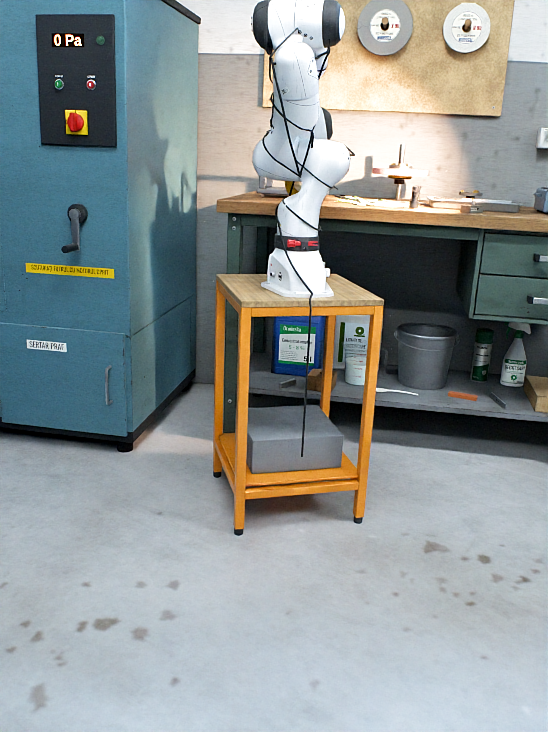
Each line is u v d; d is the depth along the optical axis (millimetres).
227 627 1487
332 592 1624
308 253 1770
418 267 2716
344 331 2594
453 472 2277
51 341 2198
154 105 2172
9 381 2269
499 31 2403
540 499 2116
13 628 1450
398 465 2312
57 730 1199
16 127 2028
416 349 2415
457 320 2750
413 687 1337
